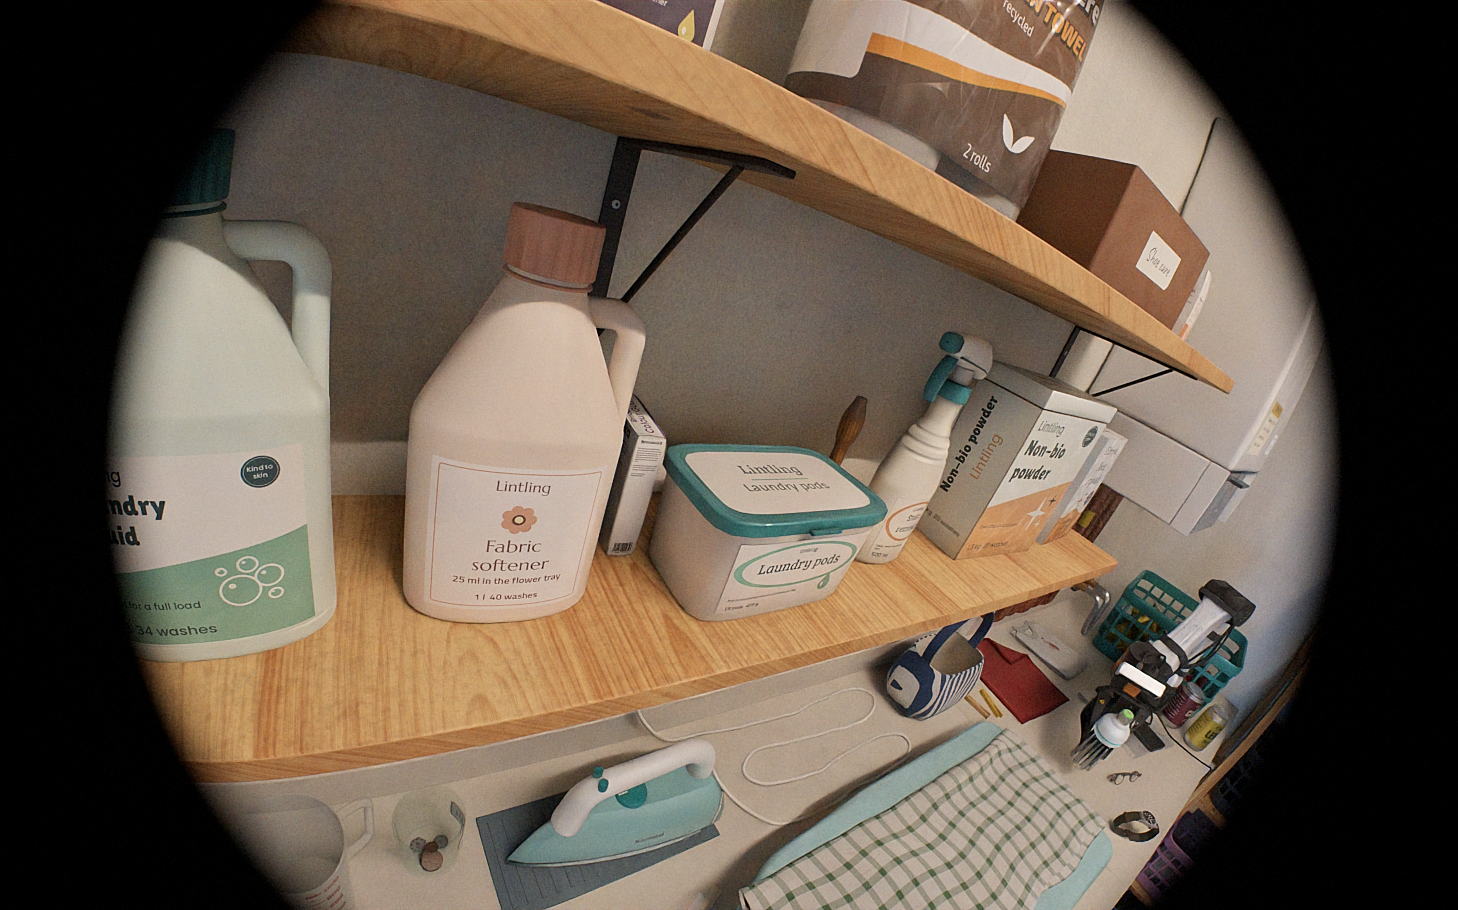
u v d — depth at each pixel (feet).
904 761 3.029
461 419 0.926
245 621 0.851
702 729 2.830
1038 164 1.197
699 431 1.874
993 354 2.507
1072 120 1.953
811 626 1.524
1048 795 2.706
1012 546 2.389
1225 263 2.541
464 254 1.231
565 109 0.965
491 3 0.442
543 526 1.088
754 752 2.779
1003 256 0.979
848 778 2.818
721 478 1.401
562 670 1.130
